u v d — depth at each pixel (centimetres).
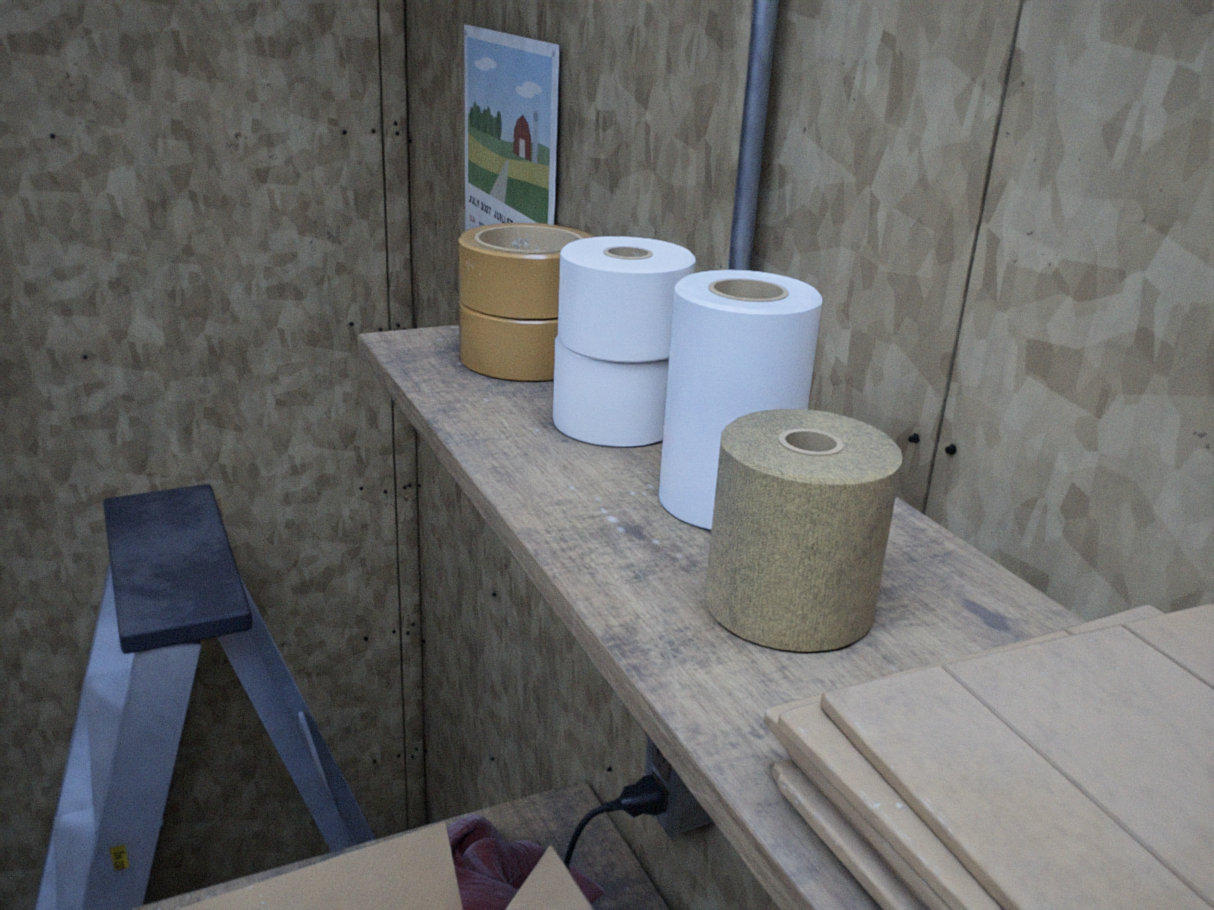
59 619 175.6
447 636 189.8
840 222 75.8
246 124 158.2
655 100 97.0
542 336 79.4
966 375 66.8
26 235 151.6
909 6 66.8
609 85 104.7
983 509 67.0
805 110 77.6
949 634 52.5
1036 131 59.4
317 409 180.3
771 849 39.2
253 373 173.2
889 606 54.6
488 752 176.3
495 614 162.3
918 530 62.3
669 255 69.1
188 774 197.4
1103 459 58.4
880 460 48.9
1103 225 56.3
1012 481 64.5
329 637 198.7
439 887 91.1
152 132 153.3
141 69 149.6
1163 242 53.3
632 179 103.1
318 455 183.6
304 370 176.6
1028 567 64.3
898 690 40.2
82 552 172.8
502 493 63.9
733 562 50.3
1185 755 37.6
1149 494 56.1
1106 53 54.7
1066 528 61.3
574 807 130.5
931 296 68.6
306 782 149.7
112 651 165.6
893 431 73.7
